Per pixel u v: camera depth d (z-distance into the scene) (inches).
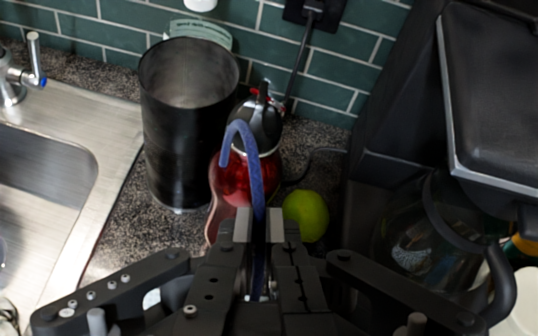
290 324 4.21
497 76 12.19
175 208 22.82
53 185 27.98
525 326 19.04
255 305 5.10
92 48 27.04
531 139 11.01
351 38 22.42
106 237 21.60
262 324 4.75
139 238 21.87
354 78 24.43
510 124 11.17
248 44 24.26
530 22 13.95
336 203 24.76
